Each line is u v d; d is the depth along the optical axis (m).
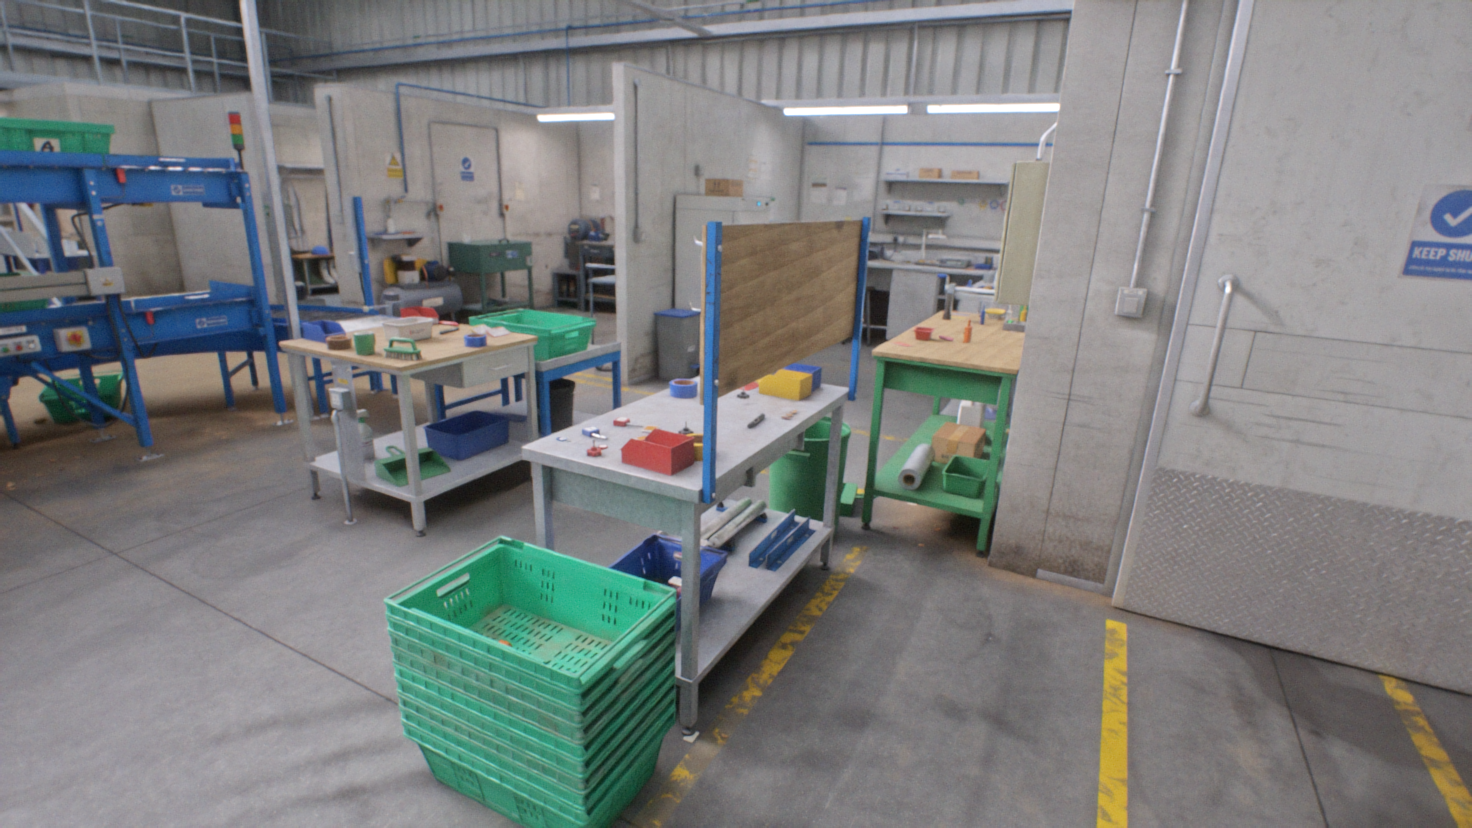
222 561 2.918
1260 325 2.340
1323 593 2.445
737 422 2.349
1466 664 2.297
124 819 1.710
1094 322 2.667
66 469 3.770
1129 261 2.562
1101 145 2.510
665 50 8.600
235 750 1.944
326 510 3.415
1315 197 2.186
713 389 1.727
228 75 11.782
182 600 2.633
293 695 2.168
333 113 6.624
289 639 2.436
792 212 8.133
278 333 4.750
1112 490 2.789
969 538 3.360
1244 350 2.379
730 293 1.775
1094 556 2.885
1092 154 2.530
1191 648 2.559
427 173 7.484
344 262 7.095
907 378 3.173
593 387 5.728
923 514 3.603
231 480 3.715
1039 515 2.947
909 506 3.692
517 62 9.687
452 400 5.253
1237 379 2.409
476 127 7.942
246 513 3.351
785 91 8.049
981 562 3.140
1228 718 2.203
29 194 3.362
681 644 1.987
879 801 1.865
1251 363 2.379
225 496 3.523
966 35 7.053
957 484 3.283
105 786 1.801
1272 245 2.269
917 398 5.733
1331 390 2.292
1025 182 2.762
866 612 2.730
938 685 2.327
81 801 1.752
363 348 3.071
